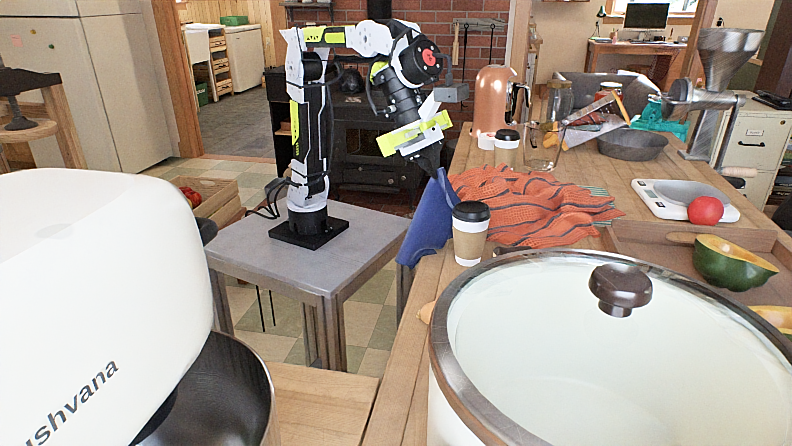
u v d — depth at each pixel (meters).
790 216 1.907
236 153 4.298
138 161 3.741
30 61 3.266
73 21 3.077
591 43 5.924
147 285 0.233
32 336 0.176
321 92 1.001
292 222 1.127
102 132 3.402
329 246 1.110
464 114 3.522
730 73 1.232
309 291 0.979
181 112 3.993
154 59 3.852
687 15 6.012
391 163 3.047
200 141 4.185
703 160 1.338
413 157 0.807
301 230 1.124
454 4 3.215
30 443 0.177
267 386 0.355
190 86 3.999
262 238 1.145
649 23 5.912
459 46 3.328
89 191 0.239
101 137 3.422
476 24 3.224
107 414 0.215
